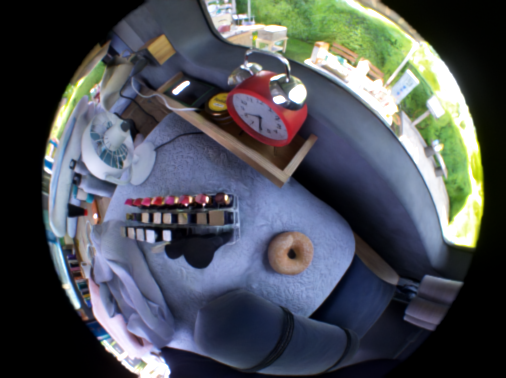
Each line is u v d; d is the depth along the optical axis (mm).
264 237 249
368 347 177
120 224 198
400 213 163
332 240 254
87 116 262
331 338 130
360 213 322
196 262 105
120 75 250
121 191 256
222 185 265
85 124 219
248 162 216
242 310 135
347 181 248
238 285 230
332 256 244
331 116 155
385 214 215
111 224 176
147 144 265
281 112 119
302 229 254
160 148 280
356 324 211
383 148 148
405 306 207
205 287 226
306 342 117
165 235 162
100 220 355
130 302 152
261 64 170
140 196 257
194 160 274
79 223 322
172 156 276
